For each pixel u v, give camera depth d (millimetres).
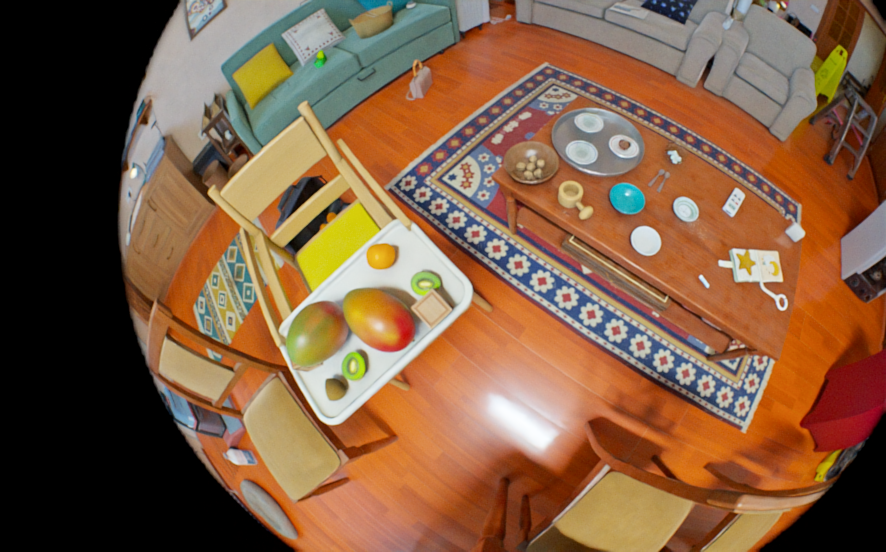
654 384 1025
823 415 637
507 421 965
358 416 928
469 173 1572
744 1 1727
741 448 800
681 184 985
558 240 1214
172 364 234
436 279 502
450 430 936
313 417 590
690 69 1931
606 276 1118
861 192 1598
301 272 703
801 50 1440
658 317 1170
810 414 750
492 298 1232
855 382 557
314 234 1322
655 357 1077
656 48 2020
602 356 1100
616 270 1075
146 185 695
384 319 387
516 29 2549
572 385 1041
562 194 894
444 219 1419
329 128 1833
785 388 916
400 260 549
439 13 1950
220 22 940
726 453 804
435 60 2244
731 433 855
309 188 1255
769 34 1598
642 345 1108
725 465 769
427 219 1418
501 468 858
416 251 559
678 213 908
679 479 595
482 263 1302
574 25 2320
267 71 1391
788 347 1029
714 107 1973
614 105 1893
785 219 908
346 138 1763
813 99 1342
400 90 2022
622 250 854
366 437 881
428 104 1910
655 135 1114
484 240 1365
